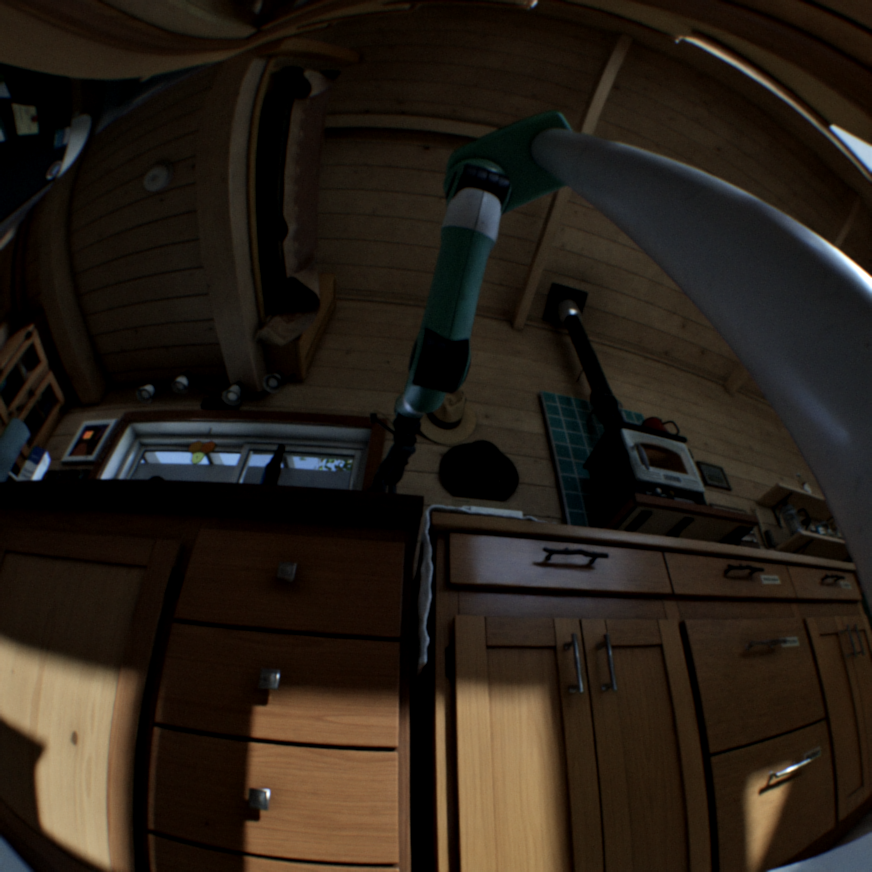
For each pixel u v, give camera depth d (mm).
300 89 608
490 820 505
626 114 1176
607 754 584
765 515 2010
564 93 1110
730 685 693
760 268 148
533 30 544
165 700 493
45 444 1219
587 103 1027
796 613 863
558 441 1792
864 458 110
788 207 1405
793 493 1917
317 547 678
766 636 775
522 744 576
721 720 652
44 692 420
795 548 1847
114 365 1364
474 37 668
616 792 555
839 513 138
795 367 142
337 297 2121
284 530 701
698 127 1086
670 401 2330
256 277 1197
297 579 642
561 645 662
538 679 633
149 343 1327
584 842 508
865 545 118
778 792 594
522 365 2114
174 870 371
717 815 557
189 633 553
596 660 662
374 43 649
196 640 551
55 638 472
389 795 514
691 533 1348
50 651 458
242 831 437
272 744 512
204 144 556
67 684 447
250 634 579
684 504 1218
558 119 496
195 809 431
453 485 1551
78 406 1370
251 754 495
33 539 525
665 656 694
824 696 737
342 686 577
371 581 670
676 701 654
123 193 614
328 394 1692
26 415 995
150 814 402
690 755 607
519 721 593
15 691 388
